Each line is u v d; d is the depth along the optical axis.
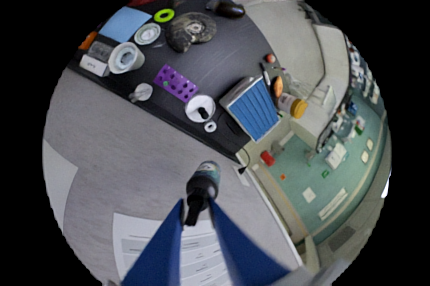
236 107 0.362
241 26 0.199
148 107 0.286
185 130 0.387
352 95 0.814
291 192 1.843
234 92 0.375
